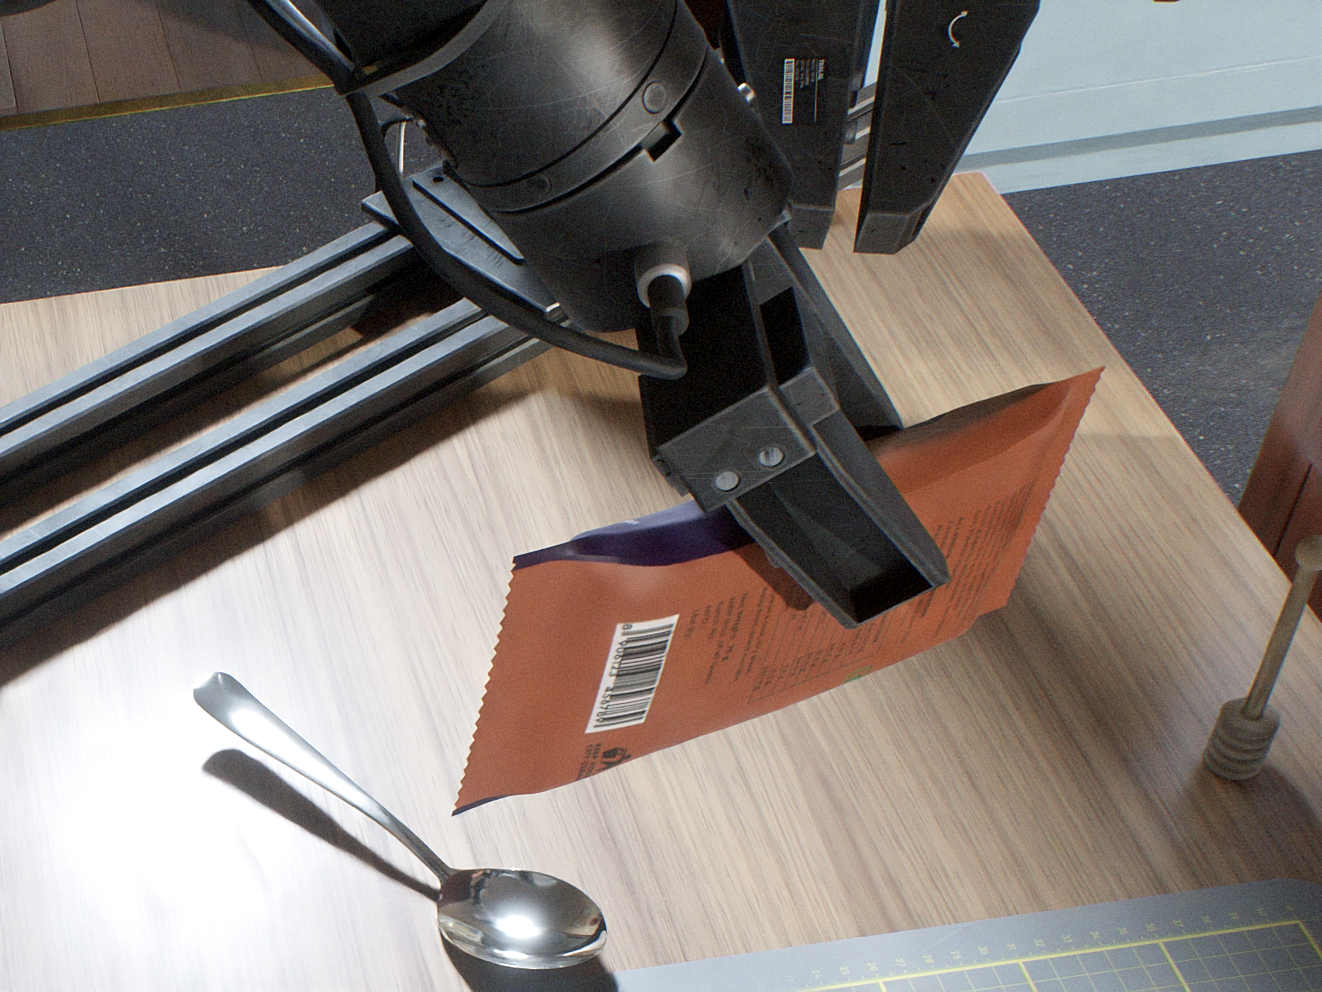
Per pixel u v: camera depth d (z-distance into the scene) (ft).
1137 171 8.868
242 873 2.792
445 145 1.571
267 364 3.489
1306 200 8.677
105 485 3.341
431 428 3.375
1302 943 2.584
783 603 1.758
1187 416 7.847
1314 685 2.873
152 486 3.184
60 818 2.880
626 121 1.513
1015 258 3.557
